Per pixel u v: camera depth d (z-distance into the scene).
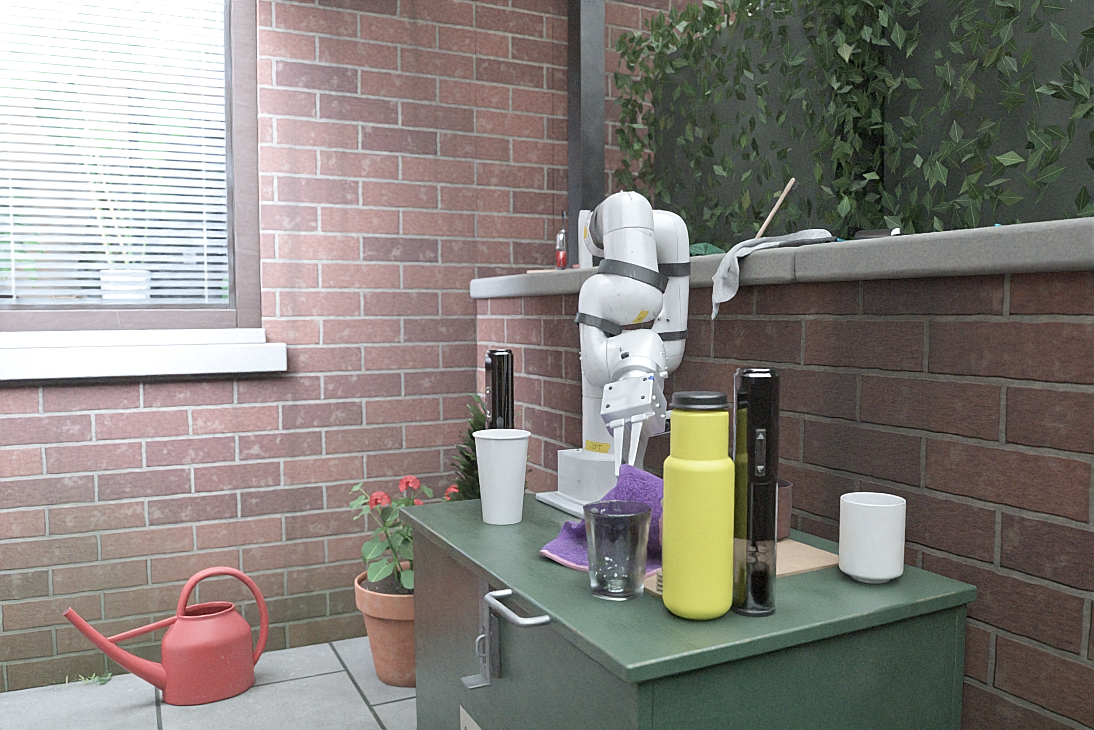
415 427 2.411
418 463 2.421
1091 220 0.863
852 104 1.631
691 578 0.873
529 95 2.504
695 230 2.041
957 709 1.008
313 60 2.226
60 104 2.095
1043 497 0.944
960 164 1.489
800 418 1.295
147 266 2.210
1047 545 0.941
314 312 2.268
